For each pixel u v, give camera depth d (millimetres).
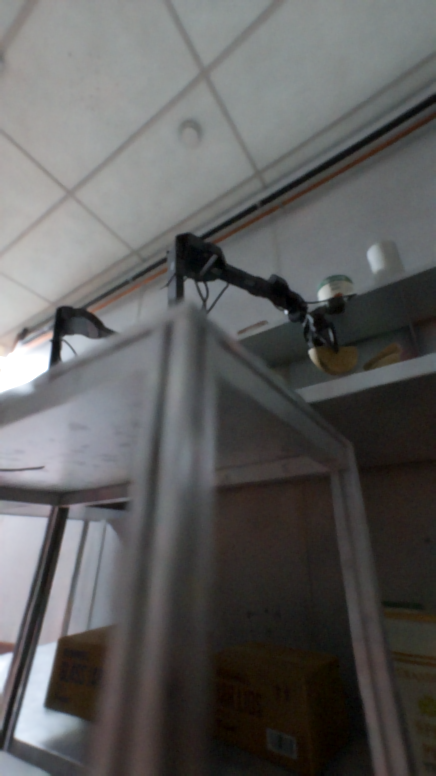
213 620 1335
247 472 677
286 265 1919
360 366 1422
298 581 1219
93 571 1798
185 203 2438
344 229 1783
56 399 323
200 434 231
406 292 1199
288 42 1698
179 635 168
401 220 1604
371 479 1221
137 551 190
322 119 1980
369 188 1801
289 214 2088
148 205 2450
